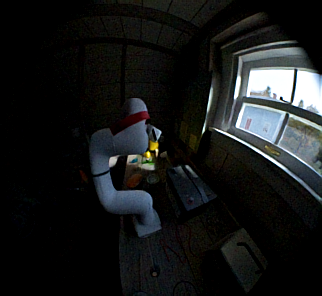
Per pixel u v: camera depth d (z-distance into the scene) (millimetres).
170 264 203
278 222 133
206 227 343
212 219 376
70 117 785
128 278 128
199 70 577
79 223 714
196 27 263
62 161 788
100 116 958
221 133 465
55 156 742
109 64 639
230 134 455
